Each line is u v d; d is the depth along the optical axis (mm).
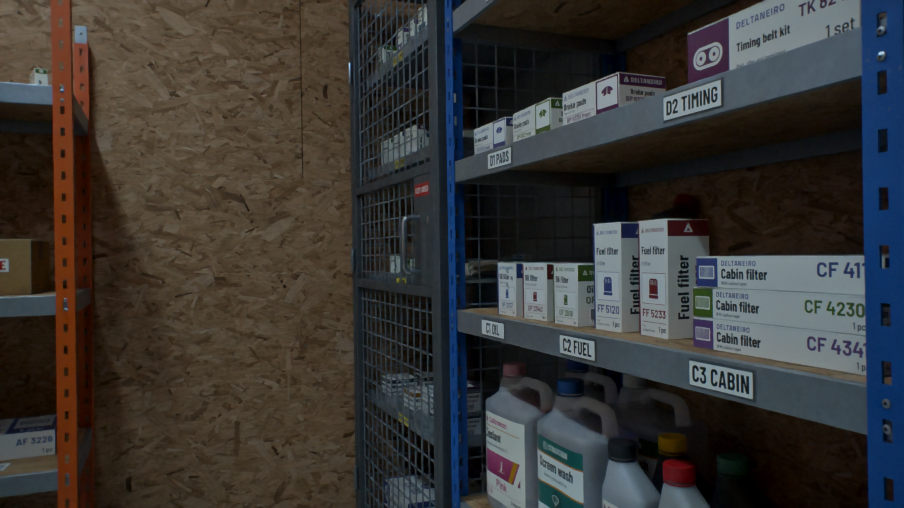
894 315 606
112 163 2081
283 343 2264
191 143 2163
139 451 2103
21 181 1994
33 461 1708
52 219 2022
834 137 1153
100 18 2072
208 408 2177
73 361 1642
